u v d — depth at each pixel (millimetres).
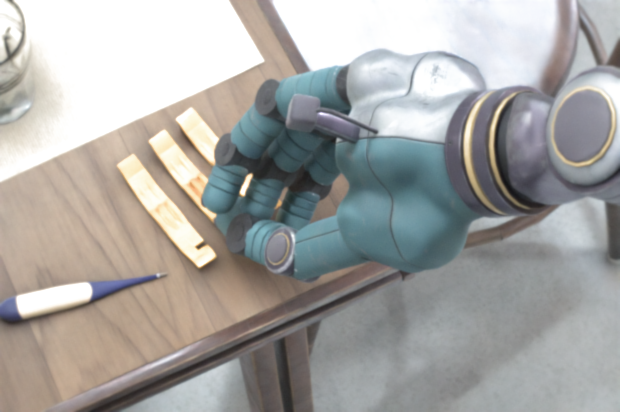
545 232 2055
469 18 1672
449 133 987
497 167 969
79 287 1208
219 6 1335
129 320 1204
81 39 1326
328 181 1190
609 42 2188
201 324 1200
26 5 1346
